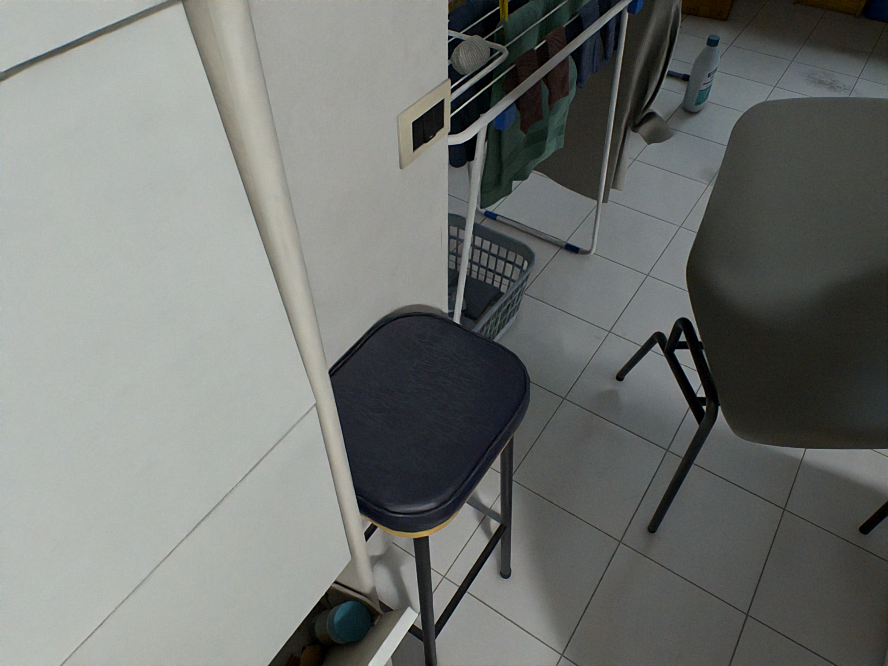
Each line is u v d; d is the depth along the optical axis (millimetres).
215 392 441
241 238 409
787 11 3574
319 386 537
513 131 1551
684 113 2868
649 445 1746
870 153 1307
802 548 1557
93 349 350
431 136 912
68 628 409
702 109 2890
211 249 392
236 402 463
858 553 1548
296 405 526
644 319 2050
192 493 460
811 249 1440
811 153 1313
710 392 1219
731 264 1456
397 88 819
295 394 519
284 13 618
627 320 2047
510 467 1128
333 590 941
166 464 428
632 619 1448
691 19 3506
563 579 1507
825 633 1429
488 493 1652
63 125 294
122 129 318
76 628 415
